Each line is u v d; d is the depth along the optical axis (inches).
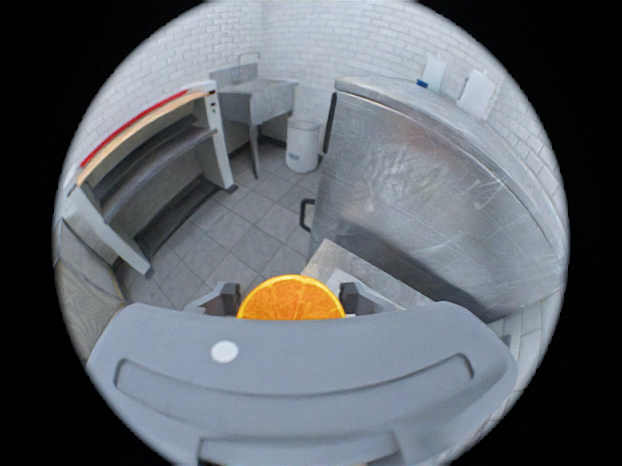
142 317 2.34
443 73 22.06
